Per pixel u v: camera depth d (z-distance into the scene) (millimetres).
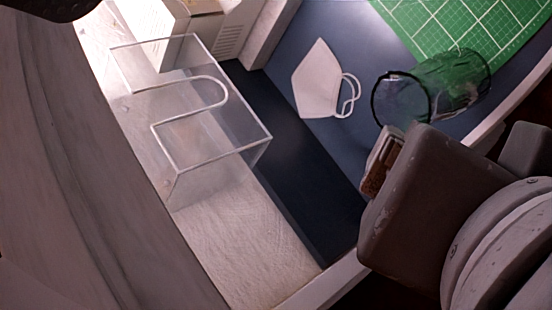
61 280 146
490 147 1190
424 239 112
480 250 88
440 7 484
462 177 107
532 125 118
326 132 710
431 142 108
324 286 555
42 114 192
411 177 111
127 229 198
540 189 87
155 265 194
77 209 174
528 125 122
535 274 57
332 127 696
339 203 660
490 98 476
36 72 205
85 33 650
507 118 1220
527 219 71
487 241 87
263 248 570
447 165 108
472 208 107
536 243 62
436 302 1666
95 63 623
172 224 212
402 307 1829
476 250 90
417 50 533
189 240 525
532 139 113
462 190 107
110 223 195
